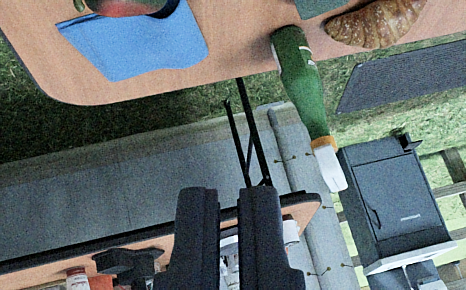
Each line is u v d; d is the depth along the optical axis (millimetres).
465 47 2662
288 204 1694
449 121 3751
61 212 2503
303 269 2438
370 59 2530
